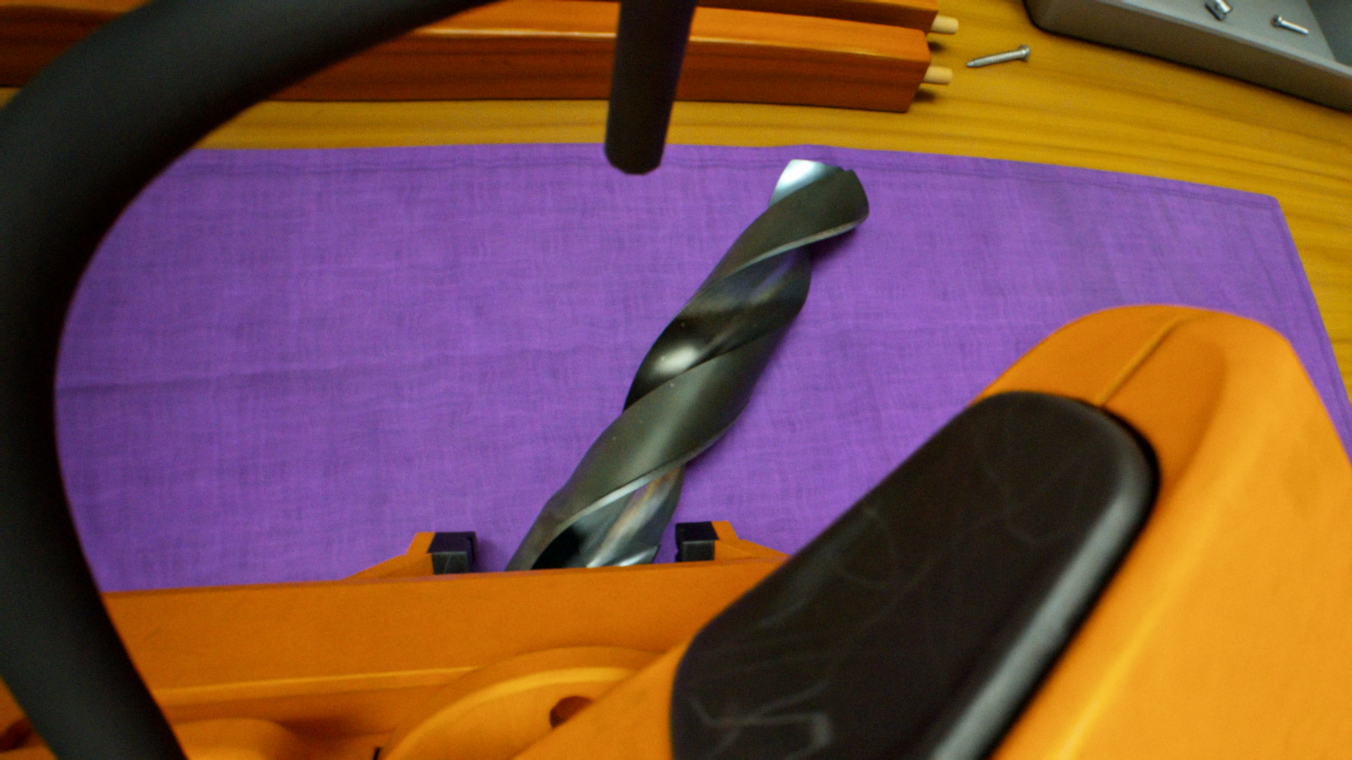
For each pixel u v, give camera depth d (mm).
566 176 219
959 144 284
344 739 81
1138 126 329
